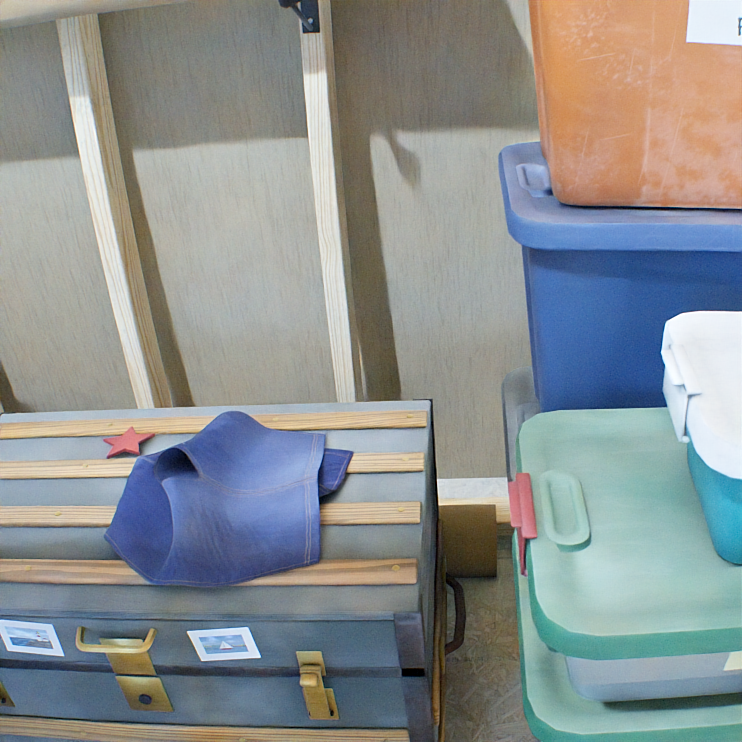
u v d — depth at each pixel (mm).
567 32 903
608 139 986
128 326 1485
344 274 1459
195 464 1101
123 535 1032
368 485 1166
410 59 1351
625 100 955
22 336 1659
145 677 1022
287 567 1008
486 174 1495
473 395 1817
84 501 1131
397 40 1328
